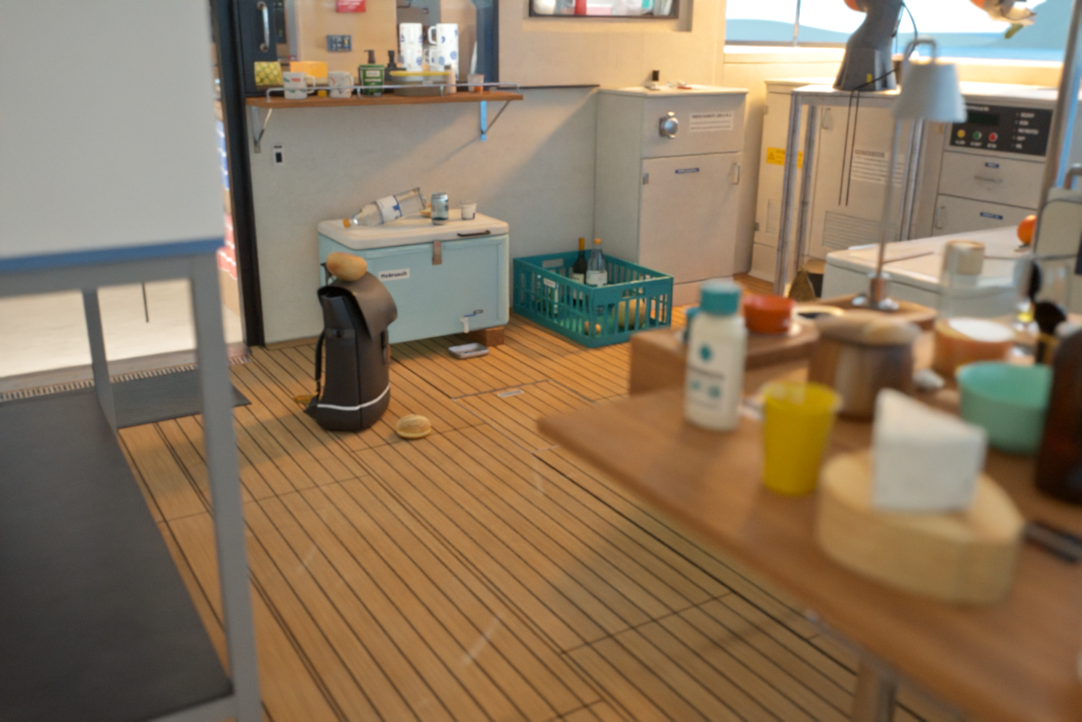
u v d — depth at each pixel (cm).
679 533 245.7
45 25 112.2
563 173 436.7
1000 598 80.7
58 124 115.6
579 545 239.6
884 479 82.1
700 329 113.2
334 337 291.6
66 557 186.9
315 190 381.3
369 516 252.9
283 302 387.2
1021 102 367.0
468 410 323.4
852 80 374.2
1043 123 361.6
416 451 291.7
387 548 237.5
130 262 125.4
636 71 441.4
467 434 304.1
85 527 198.0
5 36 110.5
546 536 243.7
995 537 78.8
